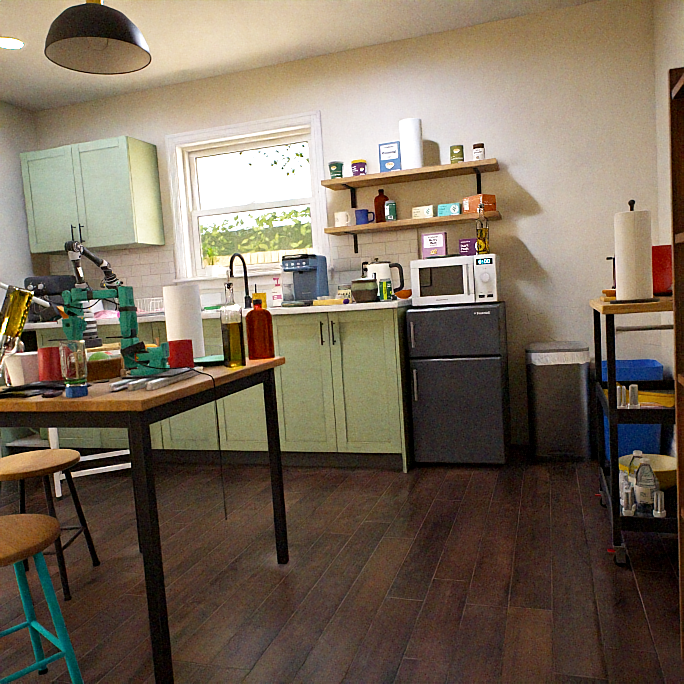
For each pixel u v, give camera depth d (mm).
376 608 1917
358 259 3887
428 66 3647
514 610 1851
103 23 1757
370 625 1823
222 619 1914
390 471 3337
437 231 3729
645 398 2343
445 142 3662
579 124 3431
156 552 1543
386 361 3267
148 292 4383
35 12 3041
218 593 2085
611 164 3402
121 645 1806
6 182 4285
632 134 3356
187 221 4310
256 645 1759
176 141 4191
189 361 2002
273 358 2207
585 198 3460
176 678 1630
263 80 3971
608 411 2049
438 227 3725
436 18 3422
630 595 1892
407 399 3380
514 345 3659
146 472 1518
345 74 3804
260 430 3547
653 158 3336
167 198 4272
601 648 1635
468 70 3581
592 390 3552
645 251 1967
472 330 3176
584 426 3252
